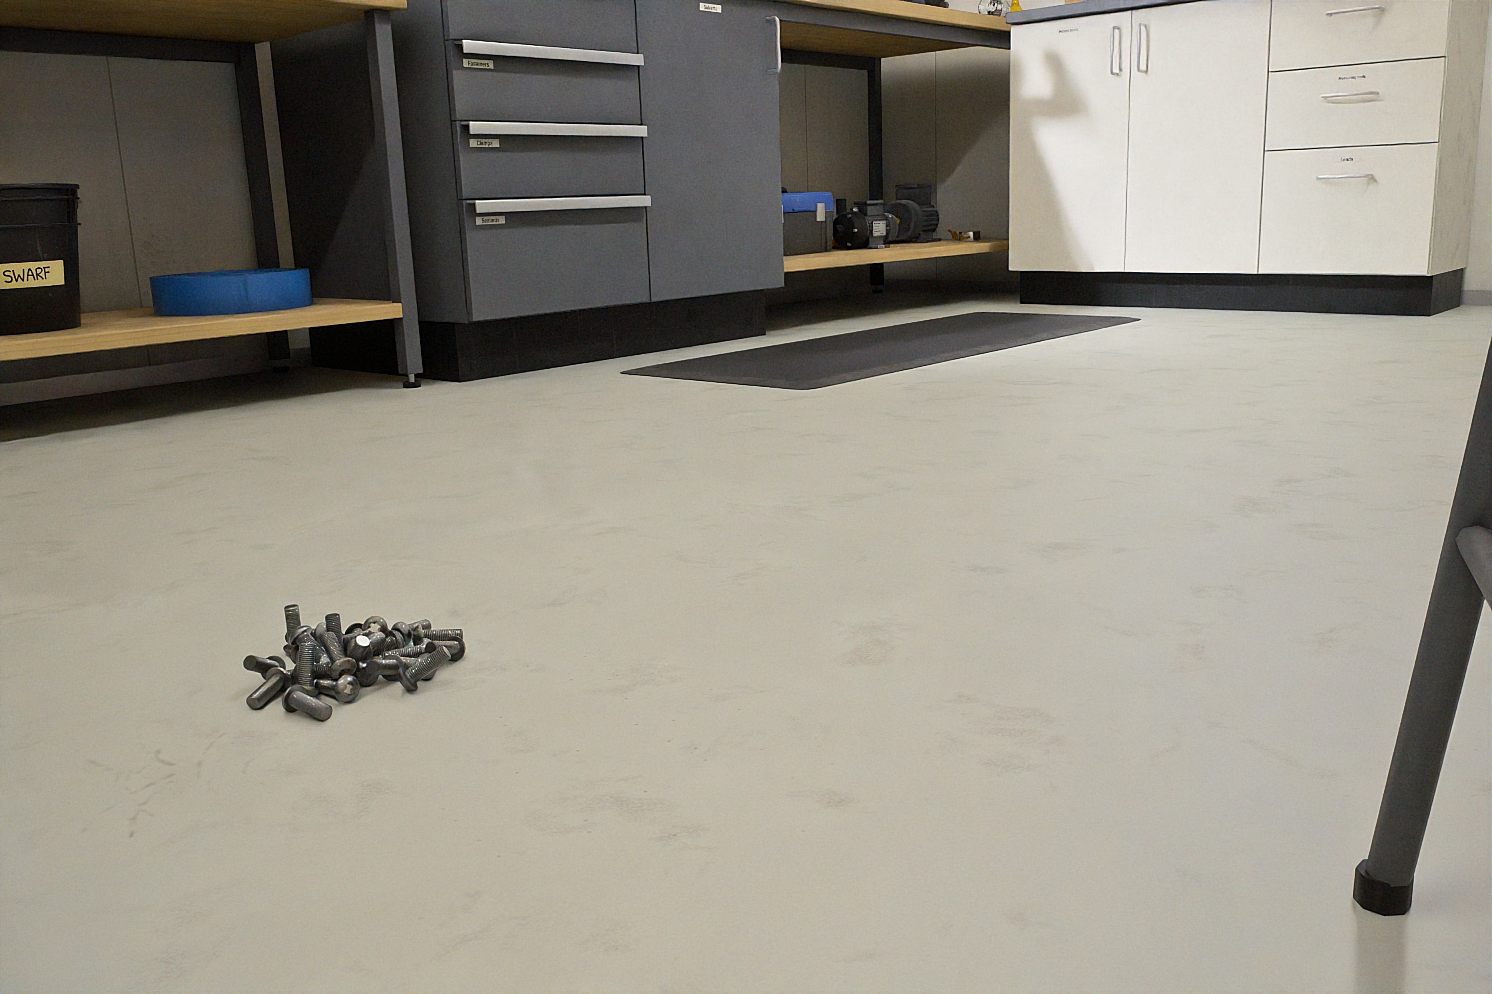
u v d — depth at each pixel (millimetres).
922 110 4629
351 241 2875
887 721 875
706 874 684
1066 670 956
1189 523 1359
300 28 2681
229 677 1006
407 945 627
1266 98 3408
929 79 4584
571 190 2776
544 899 665
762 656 1010
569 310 2840
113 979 606
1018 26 3848
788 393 2379
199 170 2874
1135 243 3733
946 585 1175
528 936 631
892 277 4863
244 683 992
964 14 3772
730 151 3136
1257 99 3420
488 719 904
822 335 3369
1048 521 1389
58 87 2629
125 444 2098
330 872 700
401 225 2572
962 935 619
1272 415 1972
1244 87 3437
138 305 2810
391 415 2296
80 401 2641
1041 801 752
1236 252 3539
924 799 760
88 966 618
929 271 4745
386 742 871
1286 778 768
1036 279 4052
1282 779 767
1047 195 3893
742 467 1731
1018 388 2337
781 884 671
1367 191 3280
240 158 2942
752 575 1229
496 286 2658
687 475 1693
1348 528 1315
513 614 1138
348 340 2974
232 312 2471
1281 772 776
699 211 3081
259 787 808
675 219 3024
